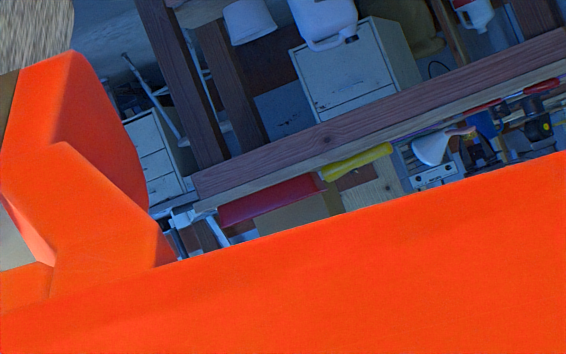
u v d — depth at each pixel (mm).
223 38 5524
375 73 6955
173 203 7336
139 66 7549
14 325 94
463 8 7685
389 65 6929
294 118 7821
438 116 4653
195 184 4974
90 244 110
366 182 8138
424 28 7737
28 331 92
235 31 5315
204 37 5547
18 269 112
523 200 81
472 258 79
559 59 4523
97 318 90
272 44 8073
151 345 86
